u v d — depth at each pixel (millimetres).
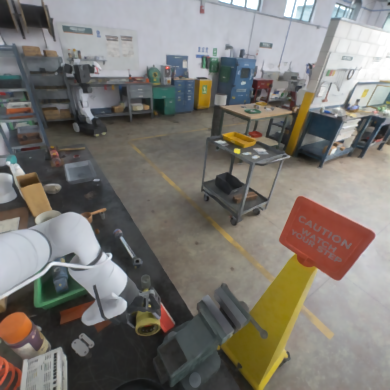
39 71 4587
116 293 440
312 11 8111
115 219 1180
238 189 2667
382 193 3406
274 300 971
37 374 548
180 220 2549
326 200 3126
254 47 7364
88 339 692
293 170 3870
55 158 1550
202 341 613
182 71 6346
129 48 5305
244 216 2693
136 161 3738
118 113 5357
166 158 3919
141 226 2421
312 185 3464
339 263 752
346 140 4423
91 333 715
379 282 2021
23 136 2901
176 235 2343
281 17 7352
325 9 8293
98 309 411
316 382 1366
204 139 4873
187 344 618
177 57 6056
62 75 4458
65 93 5038
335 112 3917
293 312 912
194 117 6350
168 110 6129
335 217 707
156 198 2880
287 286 899
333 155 4093
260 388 1206
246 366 1260
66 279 840
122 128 5109
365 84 4488
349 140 4387
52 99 4935
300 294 861
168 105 6050
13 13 3791
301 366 1431
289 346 1525
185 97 6352
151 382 608
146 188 3063
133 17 5043
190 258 2101
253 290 1864
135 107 5574
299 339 1567
